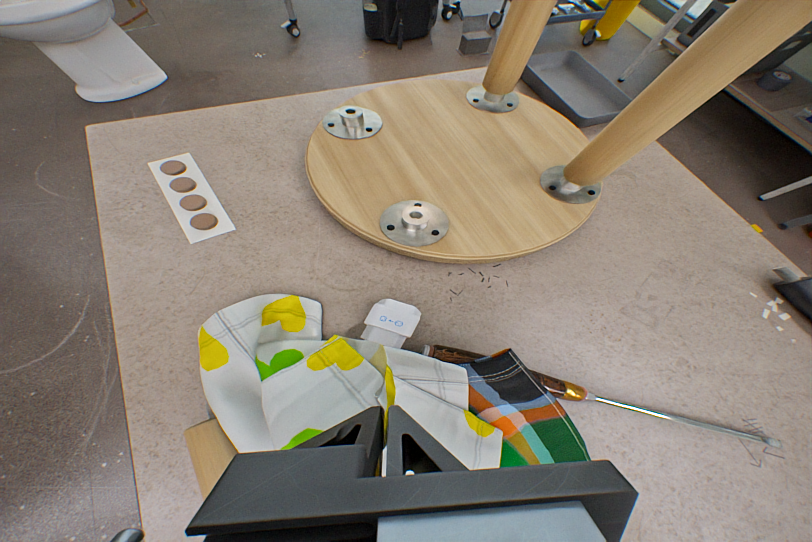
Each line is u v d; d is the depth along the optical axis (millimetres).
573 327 225
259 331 181
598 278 244
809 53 1260
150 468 171
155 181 254
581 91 343
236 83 1322
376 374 139
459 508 51
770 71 1190
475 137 273
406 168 252
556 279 241
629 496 53
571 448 182
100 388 789
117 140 270
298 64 1407
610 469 57
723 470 191
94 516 681
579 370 212
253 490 55
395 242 221
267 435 152
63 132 1140
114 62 1157
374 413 100
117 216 238
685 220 277
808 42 1159
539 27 219
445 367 168
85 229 978
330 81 1372
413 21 1453
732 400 210
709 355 223
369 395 130
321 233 244
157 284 217
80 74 1120
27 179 1042
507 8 1756
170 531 160
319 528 55
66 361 810
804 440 203
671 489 185
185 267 224
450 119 281
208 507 52
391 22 1408
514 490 53
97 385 792
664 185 293
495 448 169
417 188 244
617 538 58
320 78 1376
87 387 788
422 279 233
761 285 252
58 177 1054
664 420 202
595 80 337
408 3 1362
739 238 272
